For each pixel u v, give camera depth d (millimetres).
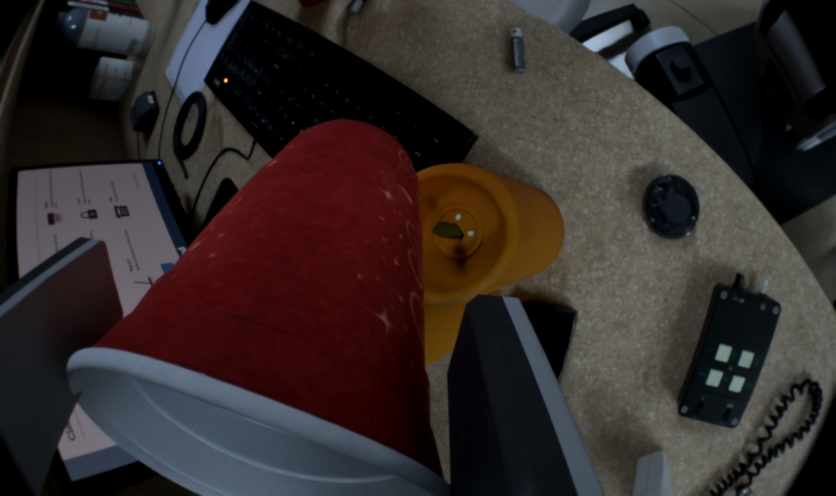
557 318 303
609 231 292
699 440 246
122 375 71
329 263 71
